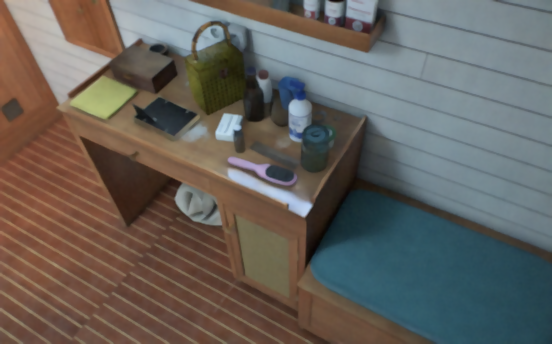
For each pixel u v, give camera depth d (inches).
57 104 103.23
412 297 52.74
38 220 86.49
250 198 52.73
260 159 54.51
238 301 74.56
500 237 60.20
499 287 53.44
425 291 53.19
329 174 51.64
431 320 51.00
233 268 71.64
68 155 97.33
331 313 59.61
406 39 47.89
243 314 73.11
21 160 96.75
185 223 84.98
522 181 53.17
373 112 57.13
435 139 55.23
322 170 53.07
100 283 77.54
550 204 53.46
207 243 81.97
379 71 52.38
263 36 57.67
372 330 56.71
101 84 63.89
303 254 55.86
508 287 53.26
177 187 90.75
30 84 95.32
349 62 53.63
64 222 86.01
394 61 50.46
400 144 58.65
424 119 53.94
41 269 79.65
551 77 43.11
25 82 94.13
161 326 72.31
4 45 87.34
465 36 44.51
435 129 54.17
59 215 87.10
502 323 50.48
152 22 66.92
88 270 79.23
